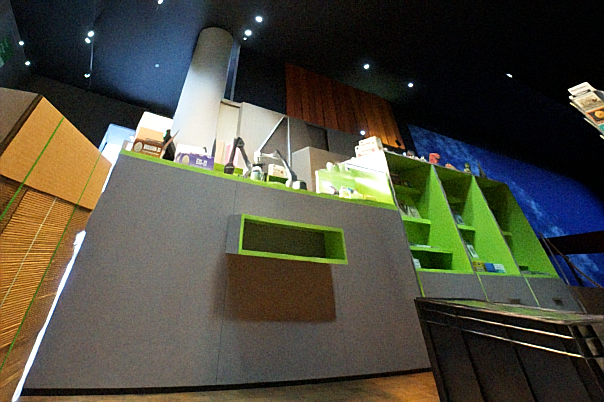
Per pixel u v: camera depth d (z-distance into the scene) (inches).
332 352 53.82
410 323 64.96
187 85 197.85
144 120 148.96
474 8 200.04
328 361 52.46
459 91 288.25
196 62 213.05
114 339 41.64
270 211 68.71
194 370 43.36
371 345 57.85
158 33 256.31
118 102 380.70
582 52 225.78
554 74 251.33
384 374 55.37
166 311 46.91
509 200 127.67
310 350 52.43
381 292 67.12
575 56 230.49
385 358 57.28
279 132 198.07
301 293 58.93
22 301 30.67
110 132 386.34
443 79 273.29
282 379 47.52
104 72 324.54
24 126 28.25
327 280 63.33
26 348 32.20
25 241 30.23
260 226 65.02
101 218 51.69
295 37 242.60
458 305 34.36
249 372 46.23
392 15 212.99
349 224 76.45
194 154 72.43
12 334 29.14
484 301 40.97
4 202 26.65
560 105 295.42
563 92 275.00
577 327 25.05
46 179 32.85
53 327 39.46
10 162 26.75
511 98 291.52
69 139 37.15
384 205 86.91
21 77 327.65
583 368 23.27
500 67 251.09
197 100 184.11
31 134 29.44
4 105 28.77
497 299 81.05
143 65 302.39
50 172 33.51
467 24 212.97
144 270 49.43
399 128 288.76
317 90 265.17
